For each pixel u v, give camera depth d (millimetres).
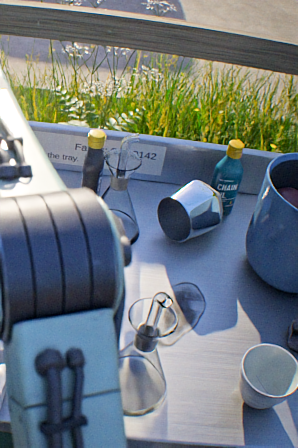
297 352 668
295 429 577
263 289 762
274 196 687
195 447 579
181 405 617
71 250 235
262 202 722
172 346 688
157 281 780
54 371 223
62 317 235
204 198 804
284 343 682
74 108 1840
